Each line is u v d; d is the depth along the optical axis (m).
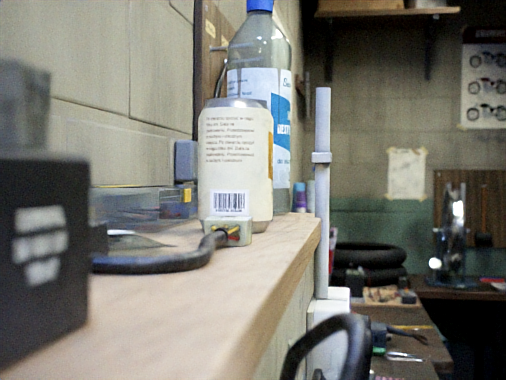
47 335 0.191
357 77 4.103
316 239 0.692
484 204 3.937
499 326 3.464
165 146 1.081
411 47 4.047
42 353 0.188
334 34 4.117
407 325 2.658
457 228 3.512
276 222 0.717
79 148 0.738
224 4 1.555
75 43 0.723
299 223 0.705
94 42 0.777
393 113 4.075
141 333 0.212
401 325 2.658
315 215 0.808
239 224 0.470
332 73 4.095
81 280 0.215
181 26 1.171
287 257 0.412
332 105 4.131
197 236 0.547
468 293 3.436
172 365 0.177
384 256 3.576
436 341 2.404
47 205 0.190
